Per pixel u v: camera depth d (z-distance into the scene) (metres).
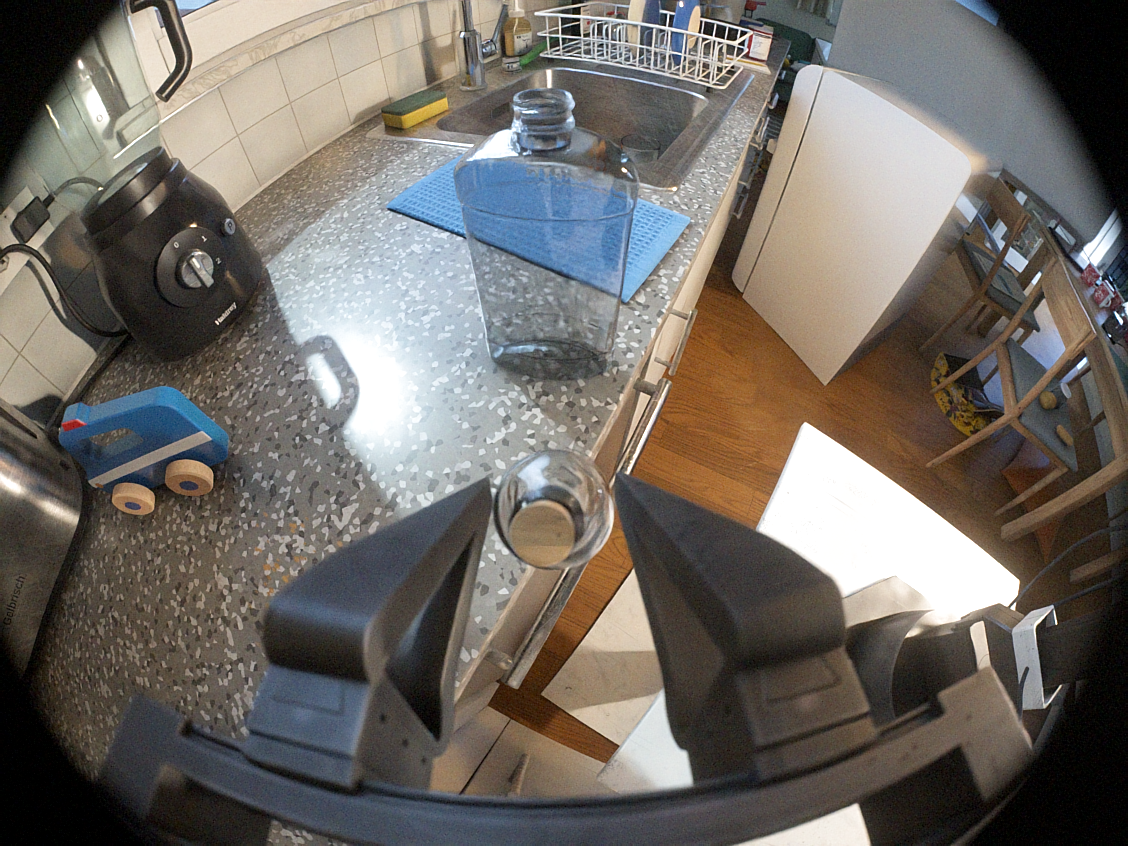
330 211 0.434
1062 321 0.595
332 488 0.262
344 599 0.058
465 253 0.377
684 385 1.389
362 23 0.459
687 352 1.459
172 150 0.329
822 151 0.943
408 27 0.538
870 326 1.089
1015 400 0.841
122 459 0.206
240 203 0.470
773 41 1.153
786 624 0.050
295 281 0.370
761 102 0.647
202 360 0.324
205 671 0.191
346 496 0.260
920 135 0.642
